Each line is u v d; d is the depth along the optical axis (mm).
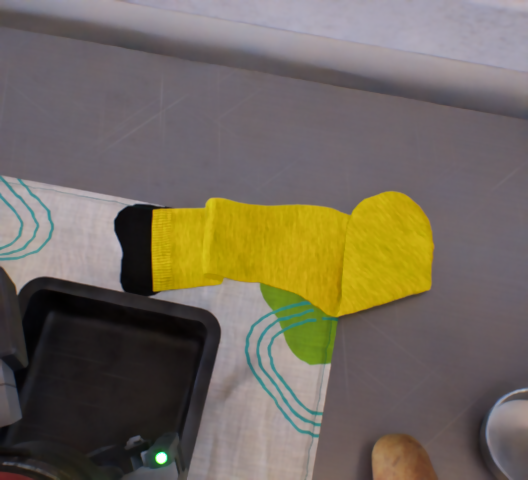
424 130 711
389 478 540
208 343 583
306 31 210
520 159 701
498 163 699
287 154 698
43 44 742
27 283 599
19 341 335
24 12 782
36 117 709
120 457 431
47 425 593
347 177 690
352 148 702
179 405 601
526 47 199
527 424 602
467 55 206
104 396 603
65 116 710
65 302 611
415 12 196
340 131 709
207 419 600
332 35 210
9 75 727
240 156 696
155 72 731
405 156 700
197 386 569
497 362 624
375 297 630
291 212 672
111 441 589
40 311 613
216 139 703
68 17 775
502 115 720
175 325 605
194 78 730
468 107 778
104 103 716
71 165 689
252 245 651
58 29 797
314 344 626
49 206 671
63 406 599
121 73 730
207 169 690
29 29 807
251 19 211
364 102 723
